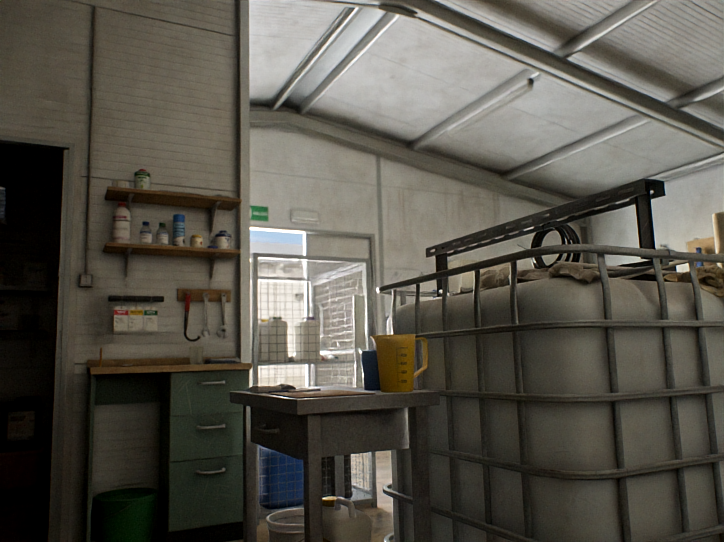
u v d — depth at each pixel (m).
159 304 3.360
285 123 6.569
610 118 6.237
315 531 1.564
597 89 5.276
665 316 1.577
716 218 2.023
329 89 6.254
